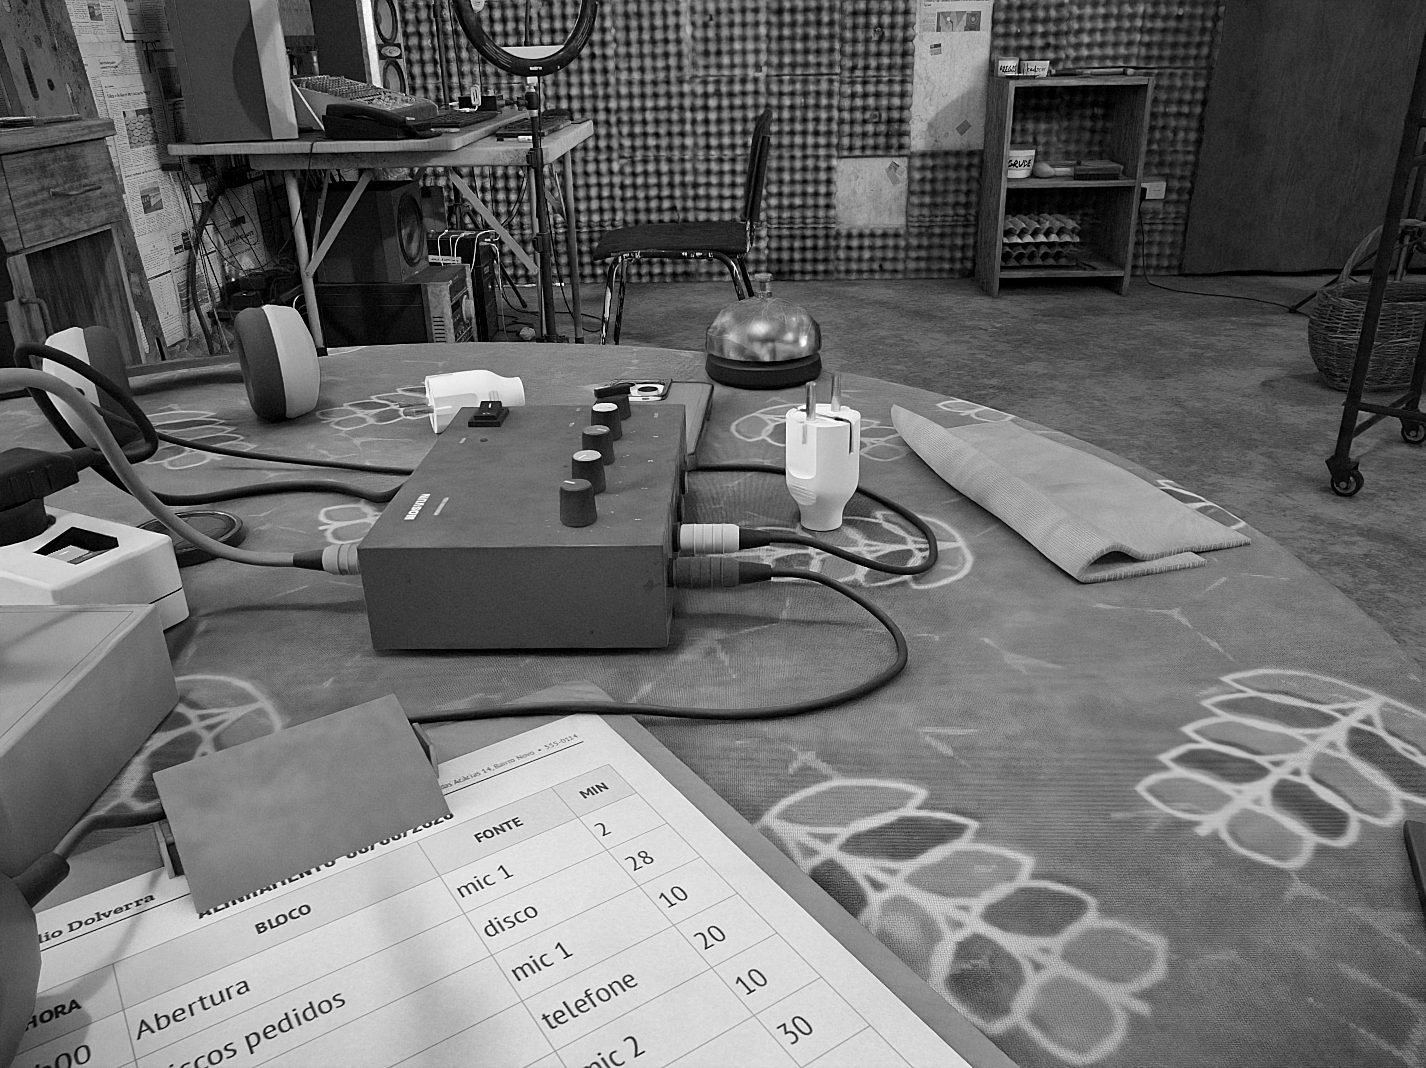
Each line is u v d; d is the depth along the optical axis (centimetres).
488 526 45.4
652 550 43.6
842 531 56.7
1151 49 445.4
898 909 32.2
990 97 445.2
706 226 336.1
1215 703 41.8
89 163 199.5
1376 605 205.9
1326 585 50.3
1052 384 336.7
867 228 477.5
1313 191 454.9
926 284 471.8
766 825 35.8
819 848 34.7
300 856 33.6
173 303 281.4
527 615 44.8
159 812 33.4
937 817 36.0
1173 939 31.0
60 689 36.1
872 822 35.8
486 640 45.3
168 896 32.7
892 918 31.9
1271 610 48.2
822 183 468.3
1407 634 196.0
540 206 261.4
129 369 79.3
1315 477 264.2
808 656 45.4
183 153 270.7
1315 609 48.2
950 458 61.8
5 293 81.0
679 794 36.3
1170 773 37.9
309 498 62.1
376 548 43.8
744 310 79.2
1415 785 37.1
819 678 43.8
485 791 36.8
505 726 40.3
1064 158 462.4
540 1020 28.2
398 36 364.6
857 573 52.3
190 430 73.5
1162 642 45.9
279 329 71.2
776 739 40.1
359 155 277.7
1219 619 47.6
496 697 43.0
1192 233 463.0
